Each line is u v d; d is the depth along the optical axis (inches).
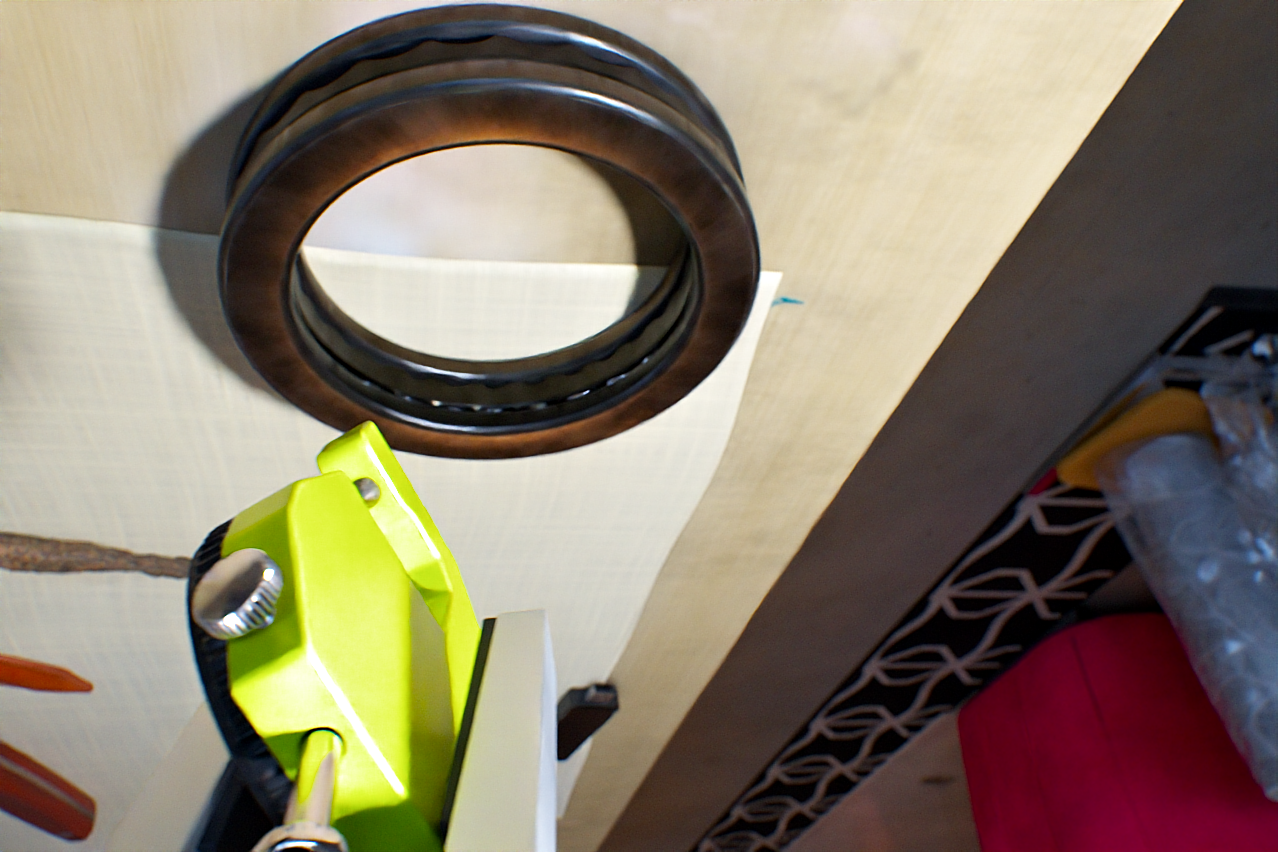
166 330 12.01
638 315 12.39
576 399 12.52
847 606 109.52
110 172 10.25
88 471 13.97
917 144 11.03
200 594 4.03
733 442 15.12
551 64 8.98
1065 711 111.47
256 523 4.53
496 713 4.63
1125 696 107.89
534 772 4.28
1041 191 11.79
